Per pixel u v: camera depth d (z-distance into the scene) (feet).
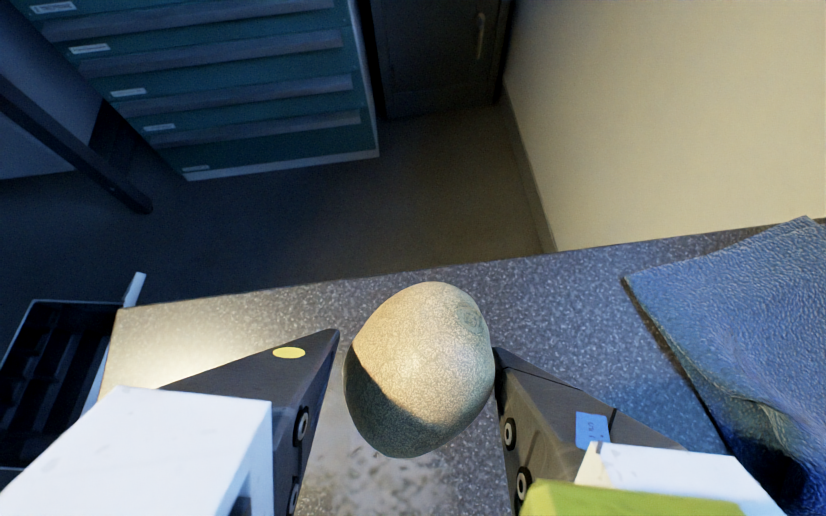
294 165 4.641
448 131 4.804
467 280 0.972
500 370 0.356
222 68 3.325
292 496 0.250
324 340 0.358
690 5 1.751
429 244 4.143
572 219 3.277
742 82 1.544
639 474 0.176
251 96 3.486
